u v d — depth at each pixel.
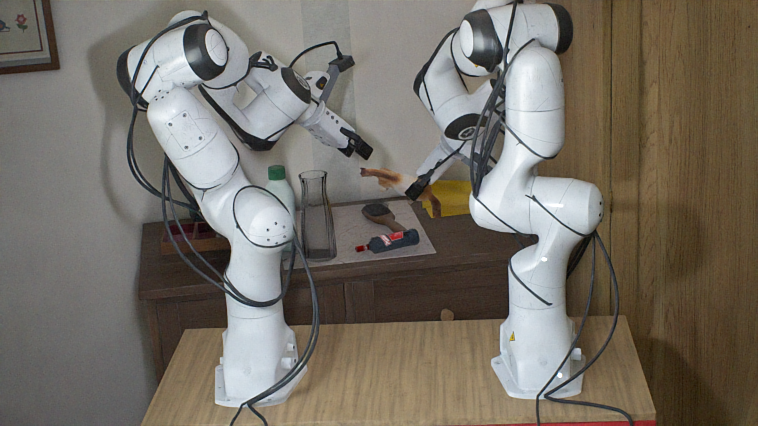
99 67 3.116
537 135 2.293
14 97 3.107
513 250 2.923
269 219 2.316
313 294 2.314
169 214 3.270
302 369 2.516
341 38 3.187
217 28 2.390
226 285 2.447
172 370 2.567
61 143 3.164
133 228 3.267
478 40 2.302
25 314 3.298
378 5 3.174
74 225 3.239
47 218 3.222
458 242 2.987
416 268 2.899
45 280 3.276
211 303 2.865
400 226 3.050
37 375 3.360
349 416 2.341
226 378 2.418
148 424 2.356
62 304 3.305
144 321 3.357
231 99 2.522
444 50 2.606
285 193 2.929
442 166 2.850
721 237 2.920
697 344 3.006
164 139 2.270
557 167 3.178
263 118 2.628
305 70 3.200
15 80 3.094
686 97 2.791
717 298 2.973
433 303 2.962
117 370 3.392
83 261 3.275
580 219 2.320
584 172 2.950
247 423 2.339
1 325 3.298
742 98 2.813
